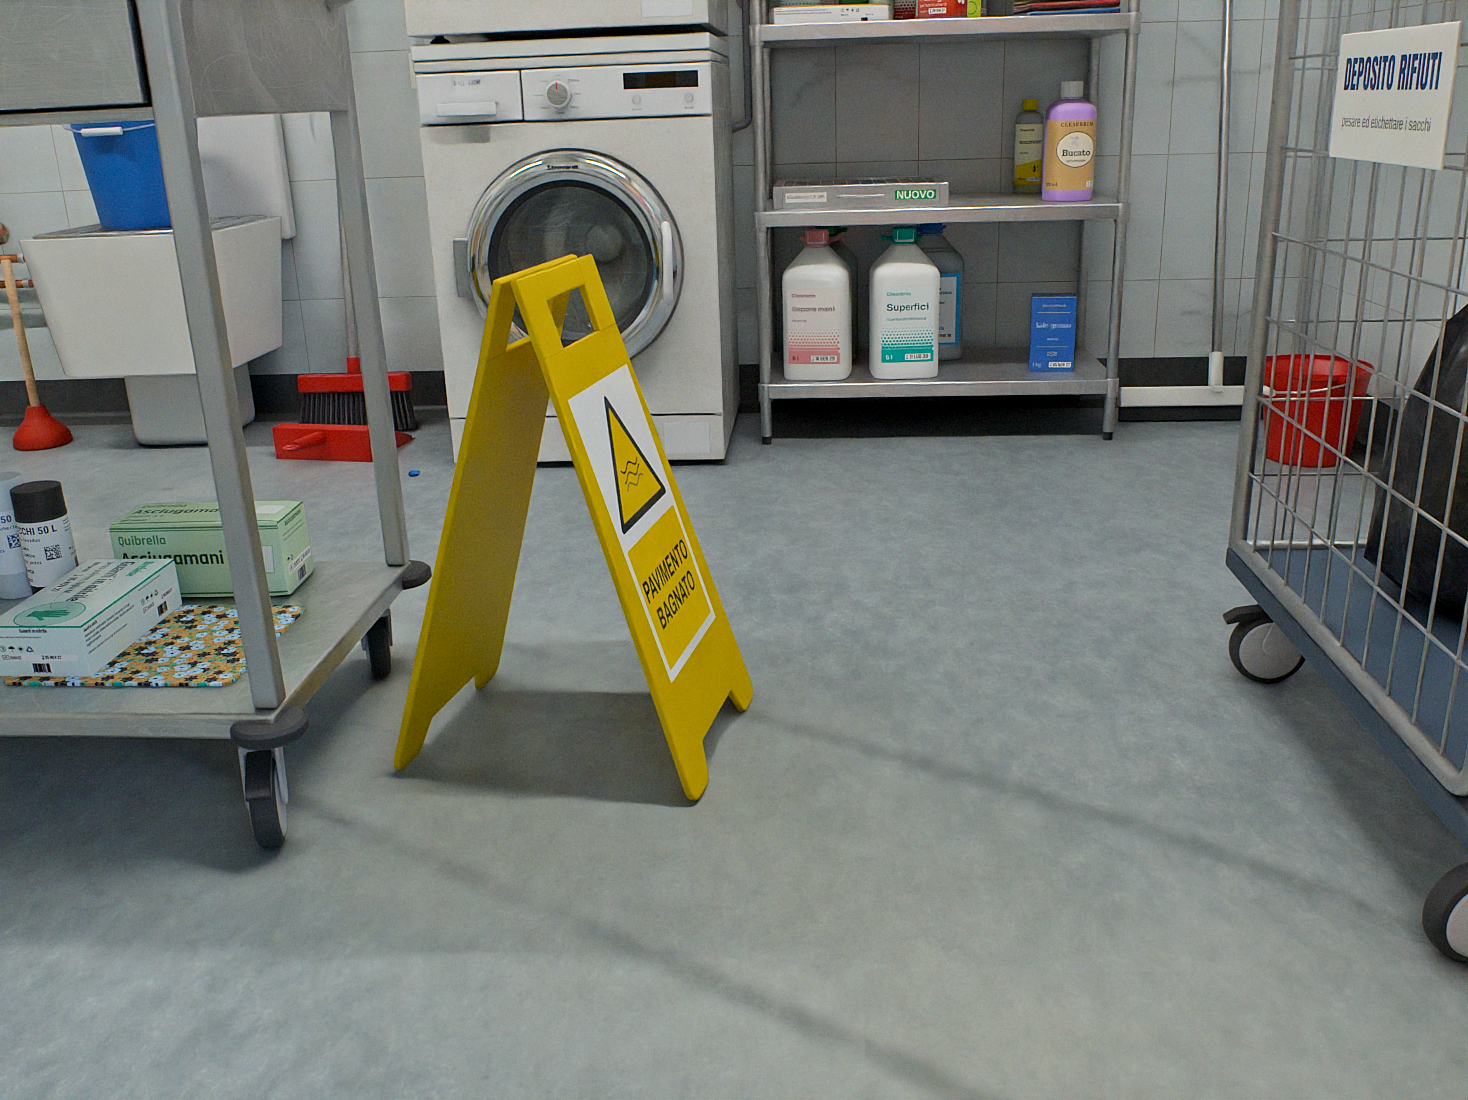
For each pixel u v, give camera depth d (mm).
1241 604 1951
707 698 1546
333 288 3317
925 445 2893
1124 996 1117
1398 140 1157
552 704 1706
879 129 3091
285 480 2797
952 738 1579
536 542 2341
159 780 1541
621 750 1578
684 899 1278
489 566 1605
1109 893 1262
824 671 1775
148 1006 1145
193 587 1652
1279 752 1515
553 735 1621
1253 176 3065
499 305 1342
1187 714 1616
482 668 1722
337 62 1510
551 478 2739
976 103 3055
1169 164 3070
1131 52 2606
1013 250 3164
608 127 2560
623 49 2503
